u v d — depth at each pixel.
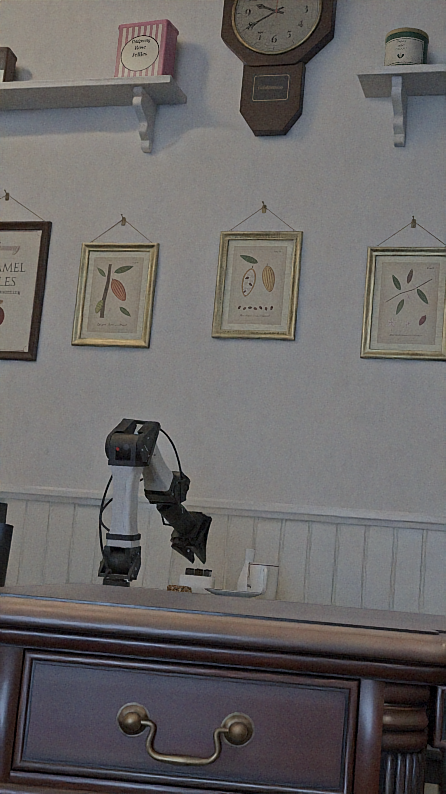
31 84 3.708
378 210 3.488
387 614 1.217
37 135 3.870
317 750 0.842
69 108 3.853
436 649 0.837
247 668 0.854
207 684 0.852
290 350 3.489
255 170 3.624
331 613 1.081
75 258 3.750
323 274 3.502
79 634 0.853
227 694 0.850
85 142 3.814
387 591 3.284
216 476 3.486
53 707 0.854
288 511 3.389
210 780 0.841
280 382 3.481
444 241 3.413
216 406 3.525
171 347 3.601
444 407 3.329
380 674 0.840
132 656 0.858
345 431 3.398
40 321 3.743
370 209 3.495
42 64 3.913
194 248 3.637
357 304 3.455
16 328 3.760
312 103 3.609
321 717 0.845
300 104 3.580
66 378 3.684
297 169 3.585
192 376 3.564
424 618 1.189
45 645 0.855
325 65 3.619
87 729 0.850
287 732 0.845
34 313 3.744
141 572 3.501
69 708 0.853
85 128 3.823
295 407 3.454
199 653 0.846
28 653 0.860
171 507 2.824
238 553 3.426
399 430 3.354
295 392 3.462
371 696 0.848
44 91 3.734
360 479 3.361
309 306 3.497
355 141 3.547
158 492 2.777
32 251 3.792
